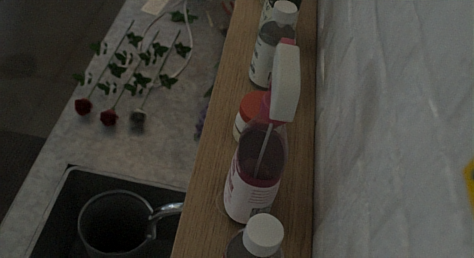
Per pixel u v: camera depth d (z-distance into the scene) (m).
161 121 1.506
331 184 0.555
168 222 1.467
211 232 0.562
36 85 2.712
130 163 1.372
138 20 1.847
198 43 1.816
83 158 1.352
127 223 1.385
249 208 0.541
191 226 0.563
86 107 1.435
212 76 1.700
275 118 0.438
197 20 1.919
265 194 0.524
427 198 0.304
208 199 0.594
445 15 0.335
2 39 2.926
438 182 0.294
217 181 0.615
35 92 2.674
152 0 1.956
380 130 0.422
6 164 2.302
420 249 0.299
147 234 0.984
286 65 0.444
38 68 2.810
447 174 0.285
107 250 1.457
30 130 2.484
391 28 0.453
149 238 0.991
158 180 1.350
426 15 0.371
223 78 0.756
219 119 0.693
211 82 1.677
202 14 1.955
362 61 0.534
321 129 0.678
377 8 0.516
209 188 0.605
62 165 1.322
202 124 1.492
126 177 1.336
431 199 0.299
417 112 0.351
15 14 3.117
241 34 0.847
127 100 1.541
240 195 0.530
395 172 0.369
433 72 0.339
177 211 0.901
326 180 0.583
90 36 3.101
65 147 1.367
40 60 2.860
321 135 0.670
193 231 0.559
